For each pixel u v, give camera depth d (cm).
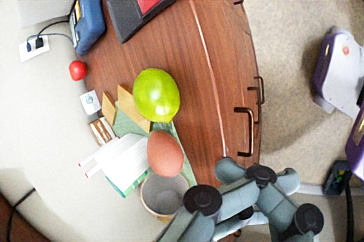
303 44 43.5
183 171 26.3
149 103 13.5
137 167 26.4
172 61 15.4
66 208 33.9
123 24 16.2
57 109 33.4
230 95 22.0
